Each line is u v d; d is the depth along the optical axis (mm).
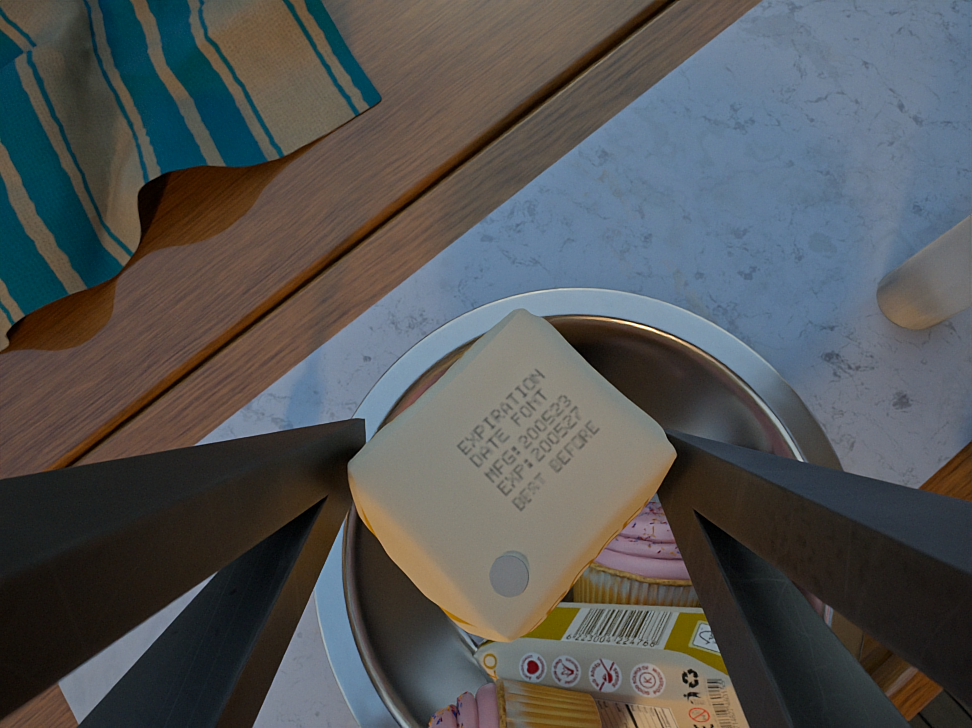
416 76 391
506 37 391
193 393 352
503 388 94
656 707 196
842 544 57
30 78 359
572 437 92
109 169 392
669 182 356
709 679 187
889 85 358
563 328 262
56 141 361
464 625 92
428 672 259
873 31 367
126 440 349
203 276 370
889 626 51
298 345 354
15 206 351
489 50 390
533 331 97
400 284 357
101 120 396
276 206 377
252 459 72
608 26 386
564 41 386
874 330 324
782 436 238
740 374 243
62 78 370
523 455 91
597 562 261
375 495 88
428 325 349
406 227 365
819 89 361
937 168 342
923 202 338
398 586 276
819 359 323
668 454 92
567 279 347
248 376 352
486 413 93
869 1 373
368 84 391
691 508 92
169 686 68
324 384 346
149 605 52
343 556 241
